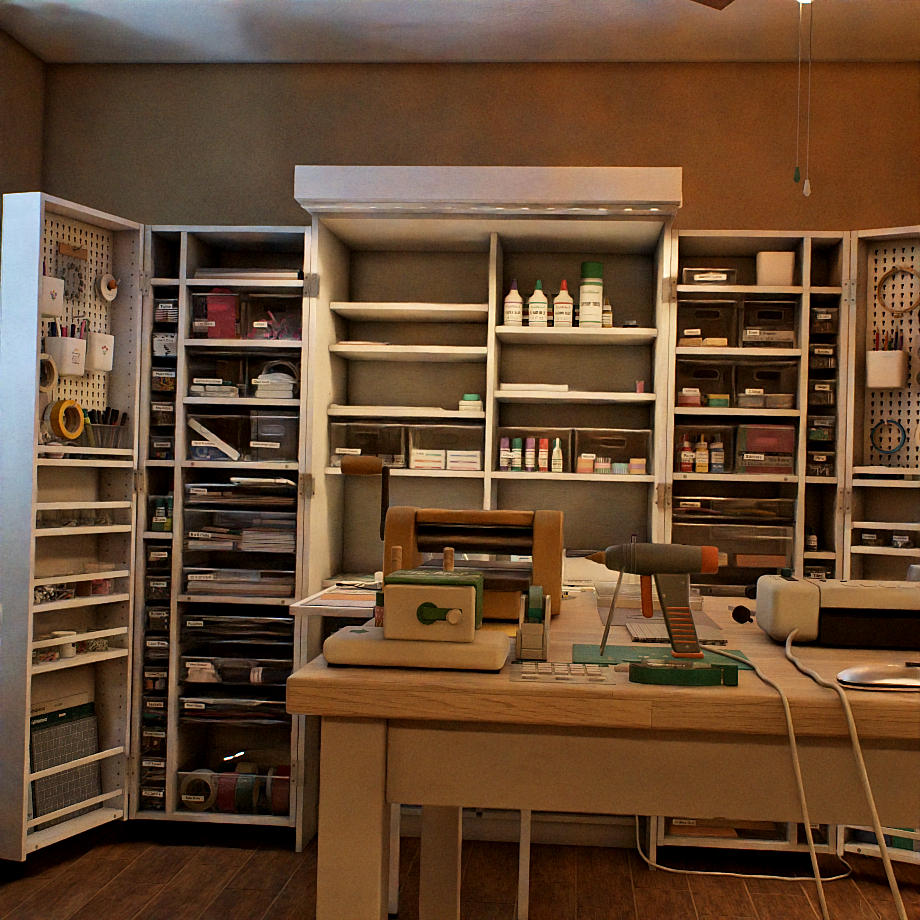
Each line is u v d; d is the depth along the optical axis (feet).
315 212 12.307
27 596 11.022
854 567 11.906
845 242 11.876
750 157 13.803
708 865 12.166
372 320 13.904
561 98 13.984
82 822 11.865
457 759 4.132
